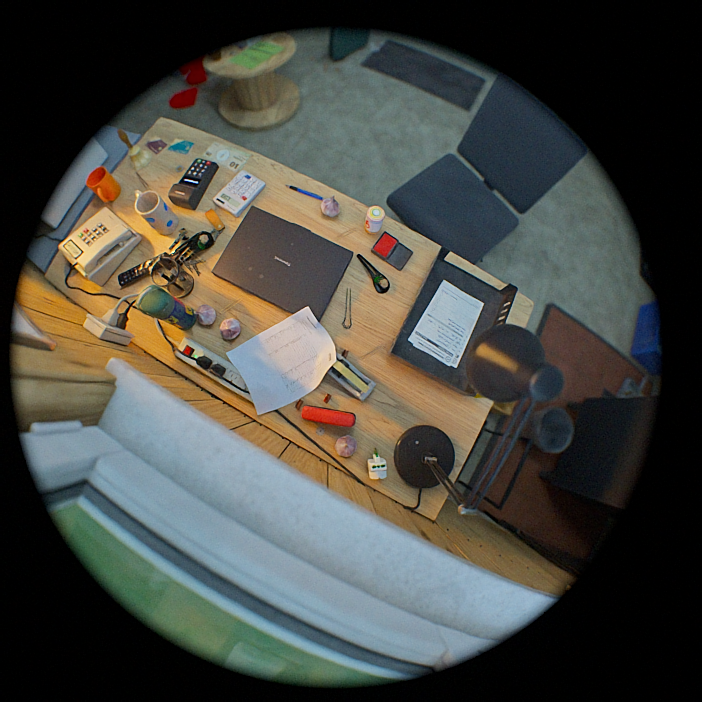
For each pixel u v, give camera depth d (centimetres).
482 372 44.3
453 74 183.5
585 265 165.7
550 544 142.4
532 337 43.0
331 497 42.2
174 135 88.5
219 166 87.0
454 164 119.8
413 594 40.5
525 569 70.5
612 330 160.8
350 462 76.6
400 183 168.3
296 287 79.4
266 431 74.0
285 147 169.7
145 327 79.7
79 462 29.5
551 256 165.5
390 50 185.2
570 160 83.3
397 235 85.3
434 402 79.3
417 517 72.0
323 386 79.0
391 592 40.5
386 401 79.0
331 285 79.8
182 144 87.9
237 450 42.6
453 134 174.9
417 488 76.2
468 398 79.7
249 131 170.9
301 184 86.7
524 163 98.5
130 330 79.5
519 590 40.7
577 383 154.6
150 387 43.5
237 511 41.5
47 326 46.5
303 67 180.1
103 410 42.5
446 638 33.0
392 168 169.6
